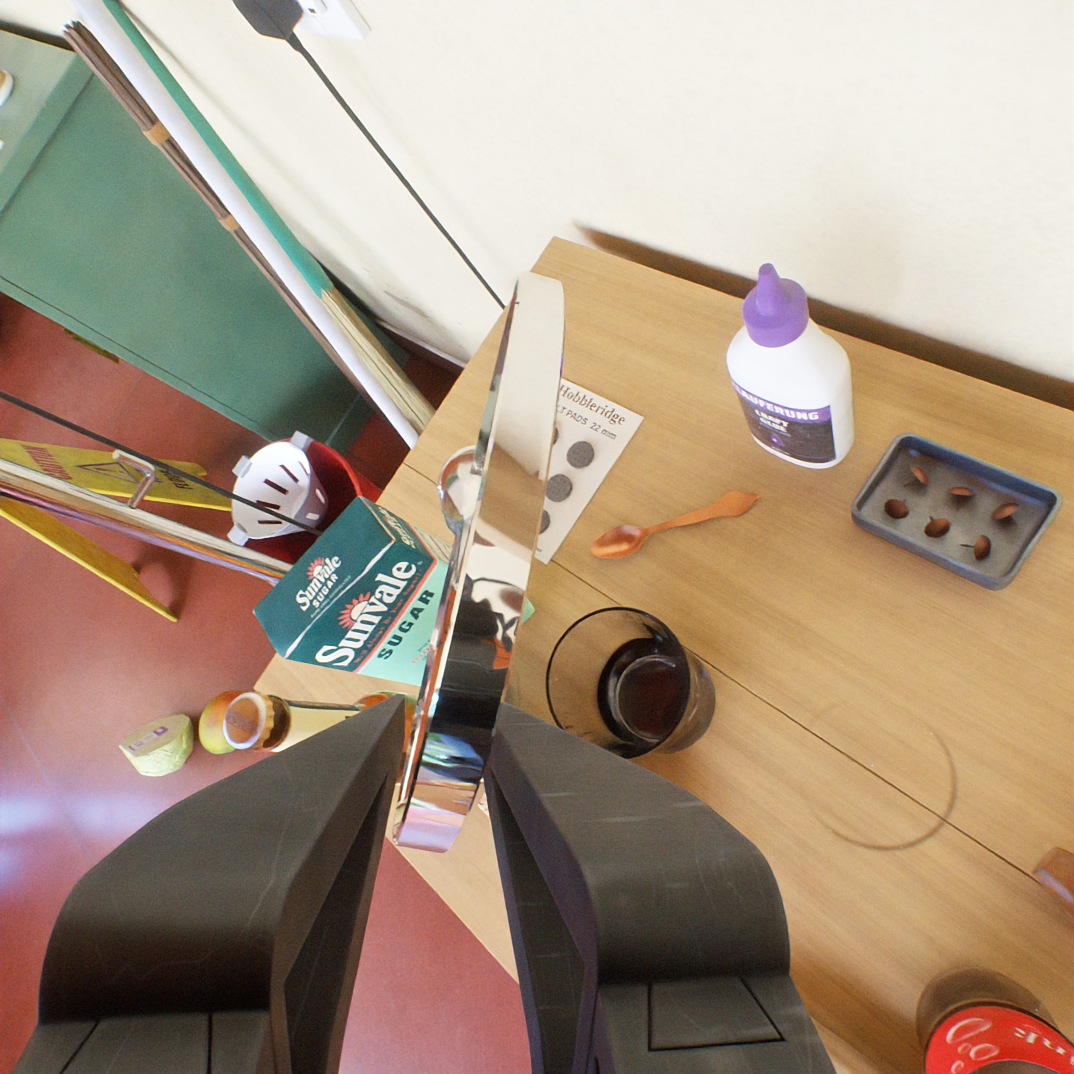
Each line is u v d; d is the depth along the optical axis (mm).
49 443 2377
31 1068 57
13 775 1967
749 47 336
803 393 363
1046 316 378
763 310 330
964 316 417
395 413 1092
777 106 358
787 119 362
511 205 657
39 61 1063
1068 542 382
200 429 2042
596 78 422
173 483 1779
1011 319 396
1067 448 394
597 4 369
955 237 366
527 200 627
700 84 376
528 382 121
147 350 1297
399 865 1380
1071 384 415
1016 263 357
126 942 61
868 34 294
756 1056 61
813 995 374
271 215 1016
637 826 79
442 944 1298
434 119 594
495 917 459
